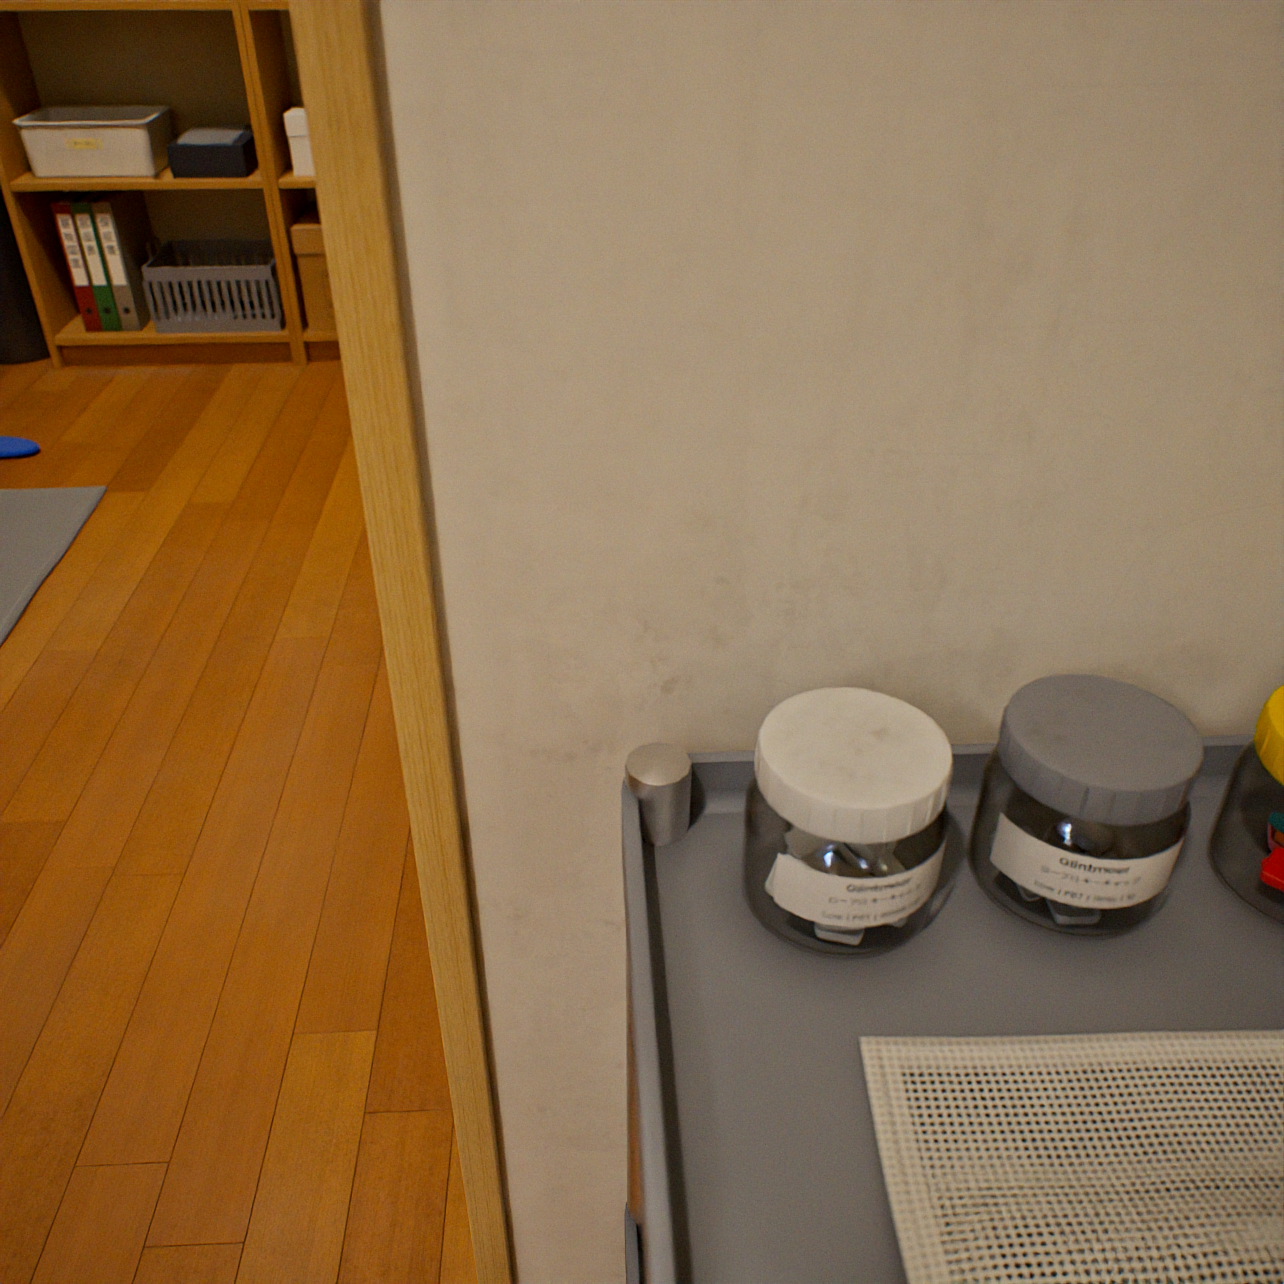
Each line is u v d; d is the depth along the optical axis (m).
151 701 1.713
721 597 0.431
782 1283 0.298
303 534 2.141
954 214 0.356
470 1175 0.622
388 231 0.344
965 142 0.345
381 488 0.390
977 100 0.338
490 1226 0.651
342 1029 1.231
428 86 0.329
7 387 2.741
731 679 0.453
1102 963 0.385
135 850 1.454
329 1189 1.082
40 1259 1.027
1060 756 0.367
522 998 0.554
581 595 0.428
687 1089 0.345
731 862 0.424
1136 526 0.423
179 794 1.541
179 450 2.447
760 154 0.344
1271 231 0.364
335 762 1.597
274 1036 1.223
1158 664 0.460
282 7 2.425
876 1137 0.332
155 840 1.469
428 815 0.474
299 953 1.316
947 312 0.374
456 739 0.463
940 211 0.356
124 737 1.642
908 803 0.350
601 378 0.380
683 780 0.419
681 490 0.405
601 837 0.497
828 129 0.341
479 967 0.540
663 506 0.408
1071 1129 0.333
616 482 0.402
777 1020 0.366
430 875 0.494
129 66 2.728
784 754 0.368
